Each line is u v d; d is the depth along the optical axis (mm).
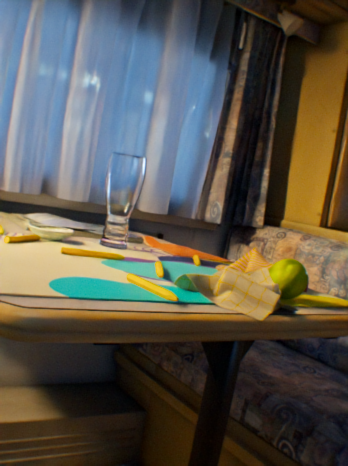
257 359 1355
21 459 1304
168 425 1413
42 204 1439
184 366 1376
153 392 1494
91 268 787
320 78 1708
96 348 1644
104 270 791
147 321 567
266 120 1734
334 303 871
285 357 1412
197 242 1800
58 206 1467
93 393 1565
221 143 1674
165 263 996
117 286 686
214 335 624
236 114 1615
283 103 1847
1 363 1473
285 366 1344
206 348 679
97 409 1456
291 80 1824
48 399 1456
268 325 672
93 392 1573
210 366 688
